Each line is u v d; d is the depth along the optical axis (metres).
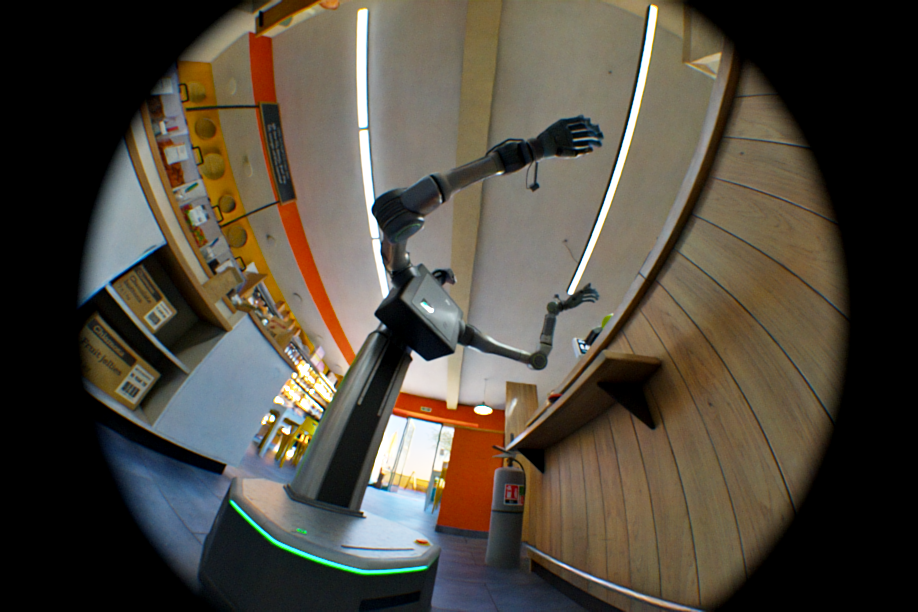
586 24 0.688
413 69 1.266
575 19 0.679
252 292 2.331
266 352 0.900
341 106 1.521
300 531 0.189
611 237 2.230
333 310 4.043
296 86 1.247
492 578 0.525
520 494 0.970
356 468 0.515
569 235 2.350
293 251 2.660
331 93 1.391
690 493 0.188
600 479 0.464
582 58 0.965
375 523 0.423
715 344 0.235
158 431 0.258
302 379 3.706
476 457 1.894
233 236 2.072
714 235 0.236
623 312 0.524
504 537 0.773
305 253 2.939
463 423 5.872
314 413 4.166
